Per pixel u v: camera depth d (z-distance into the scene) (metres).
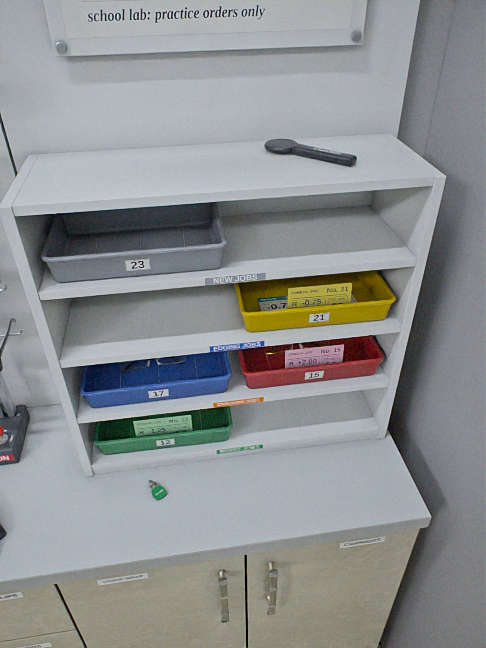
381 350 0.944
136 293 0.932
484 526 0.839
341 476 0.944
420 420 1.038
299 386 0.912
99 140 0.790
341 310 0.824
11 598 0.853
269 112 0.803
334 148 0.789
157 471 0.958
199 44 0.715
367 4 0.733
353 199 0.916
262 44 0.727
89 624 0.949
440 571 1.016
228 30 0.710
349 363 0.893
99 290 0.717
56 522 0.876
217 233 0.774
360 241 0.812
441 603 1.026
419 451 1.057
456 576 0.952
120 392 0.854
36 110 0.751
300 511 0.887
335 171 0.709
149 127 0.789
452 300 0.868
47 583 0.816
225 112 0.793
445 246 0.873
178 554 0.827
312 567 0.947
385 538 0.923
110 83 0.745
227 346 0.813
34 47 0.704
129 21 0.686
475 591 0.889
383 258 0.767
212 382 0.875
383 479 0.937
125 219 0.842
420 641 1.152
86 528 0.866
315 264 0.756
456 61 0.786
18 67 0.715
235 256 0.778
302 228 0.852
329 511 0.886
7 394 0.992
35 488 0.931
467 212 0.797
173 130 0.797
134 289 0.725
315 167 0.723
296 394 0.903
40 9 0.679
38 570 0.808
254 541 0.843
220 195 0.660
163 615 0.972
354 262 0.759
